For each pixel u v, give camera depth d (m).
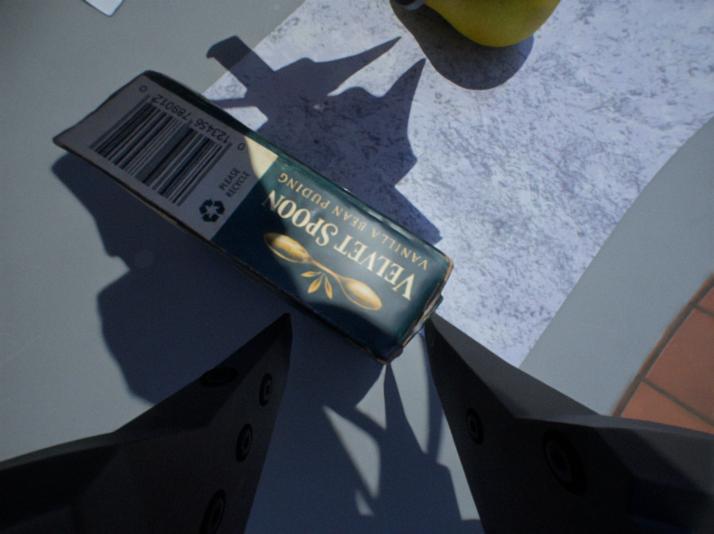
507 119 0.211
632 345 0.183
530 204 0.198
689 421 0.946
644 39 0.225
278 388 0.108
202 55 0.215
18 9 0.214
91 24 0.216
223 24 0.221
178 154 0.103
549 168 0.204
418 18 0.226
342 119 0.207
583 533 0.055
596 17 0.228
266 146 0.104
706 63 0.220
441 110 0.211
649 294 0.190
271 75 0.213
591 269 0.192
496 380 0.082
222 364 0.091
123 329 0.177
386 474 0.165
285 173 0.102
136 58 0.213
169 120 0.106
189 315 0.179
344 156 0.202
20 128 0.199
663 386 0.961
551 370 0.179
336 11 0.225
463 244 0.192
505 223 0.195
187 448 0.063
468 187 0.200
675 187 0.204
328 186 0.102
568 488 0.056
